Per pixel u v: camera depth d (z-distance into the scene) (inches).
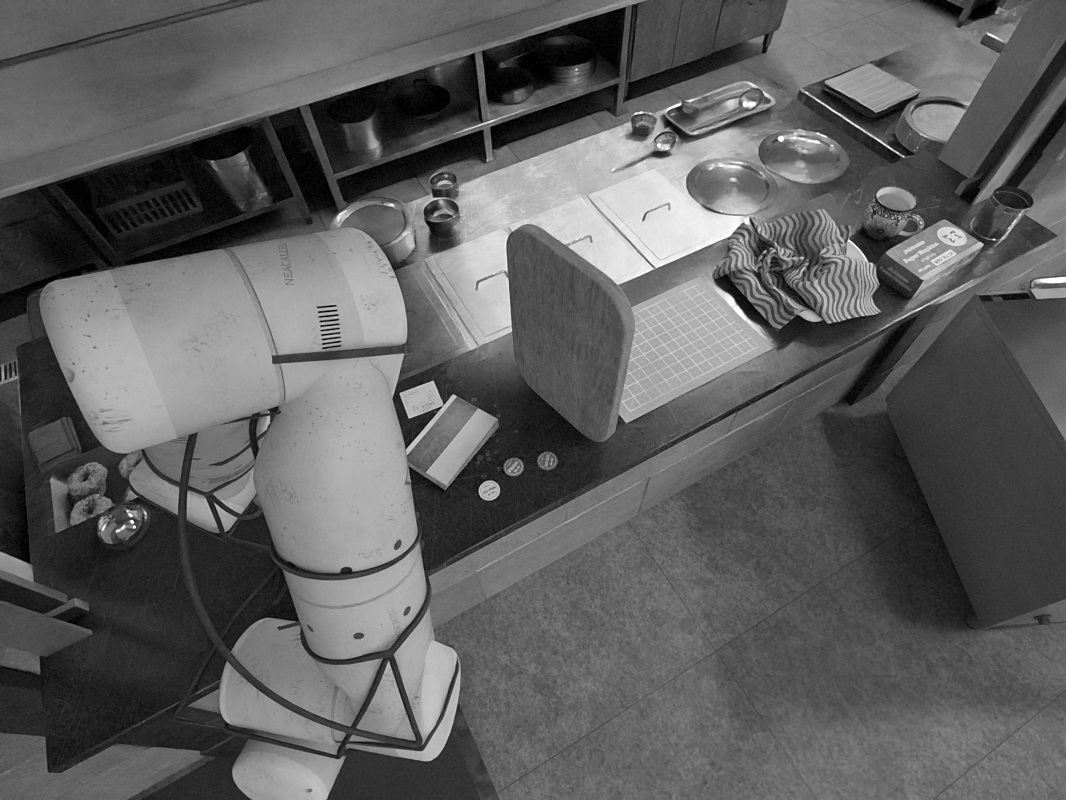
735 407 44.74
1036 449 58.73
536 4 21.93
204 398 12.50
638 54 128.87
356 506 15.11
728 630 74.16
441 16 20.60
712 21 132.03
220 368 12.41
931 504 75.07
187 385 12.13
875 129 75.18
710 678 71.22
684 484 83.32
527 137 133.15
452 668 21.99
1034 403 58.54
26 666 37.96
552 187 68.92
